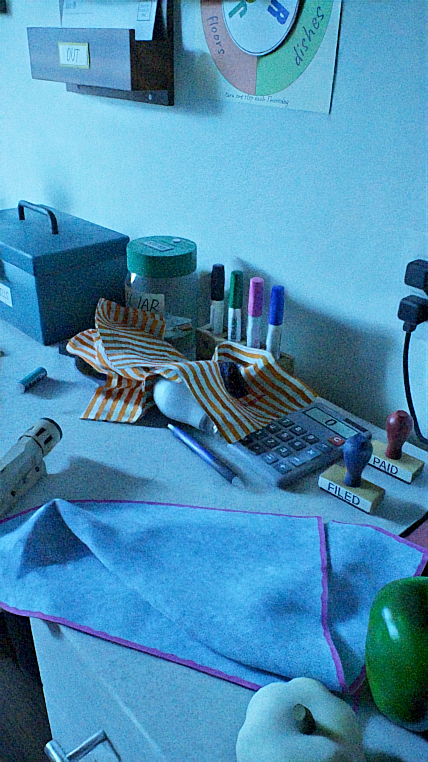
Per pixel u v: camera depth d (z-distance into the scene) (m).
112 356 0.720
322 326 0.765
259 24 0.685
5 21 1.112
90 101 0.990
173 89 0.830
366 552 0.514
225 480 0.617
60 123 1.080
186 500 0.589
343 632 0.456
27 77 1.116
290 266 0.774
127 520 0.547
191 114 0.822
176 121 0.849
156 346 0.788
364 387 0.745
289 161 0.722
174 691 0.415
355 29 0.607
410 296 0.634
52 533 0.531
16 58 1.124
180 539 0.530
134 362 0.712
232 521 0.551
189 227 0.901
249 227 0.807
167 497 0.592
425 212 0.613
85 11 0.895
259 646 0.429
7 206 1.357
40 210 0.898
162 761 0.379
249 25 0.696
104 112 0.970
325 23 0.627
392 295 0.673
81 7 0.901
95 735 0.486
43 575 0.497
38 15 1.025
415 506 0.591
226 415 0.663
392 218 0.643
